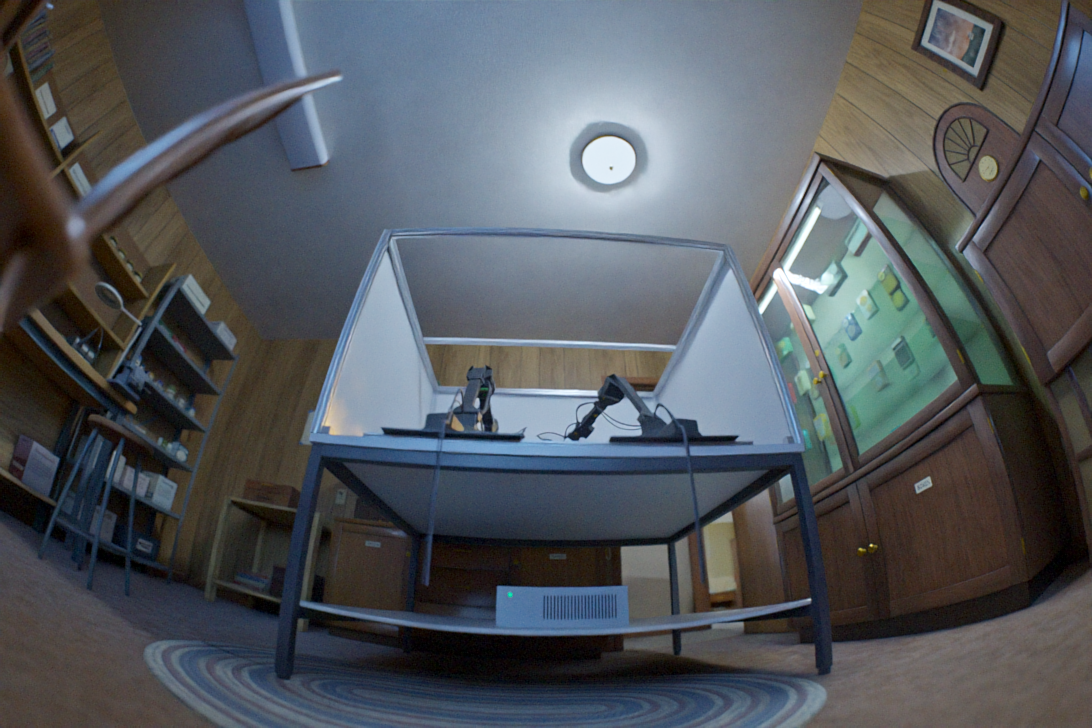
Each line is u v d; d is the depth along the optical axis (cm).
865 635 93.2
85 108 96.6
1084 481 25.8
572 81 169.2
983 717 13.4
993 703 14.3
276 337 346.6
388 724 55.4
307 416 303.7
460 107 181.6
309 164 195.7
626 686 102.9
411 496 143.8
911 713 27.2
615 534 196.0
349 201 228.8
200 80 139.0
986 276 59.2
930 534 75.0
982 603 49.6
